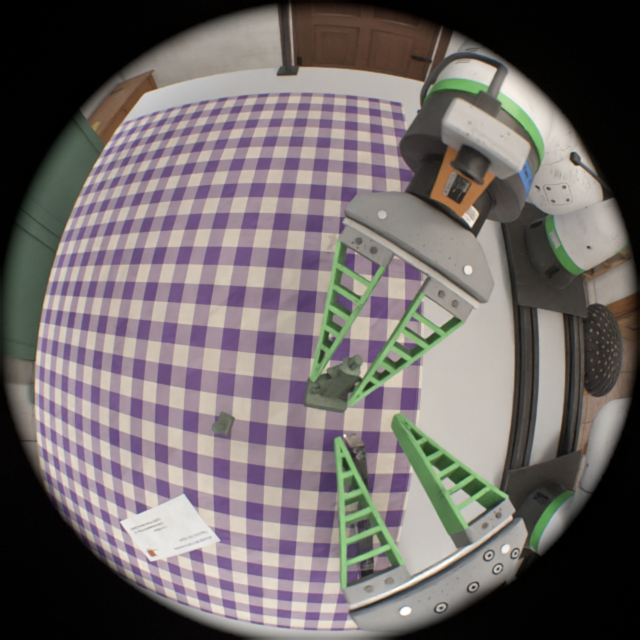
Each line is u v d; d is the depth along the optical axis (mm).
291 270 495
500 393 456
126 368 459
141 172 549
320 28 1139
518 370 449
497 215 180
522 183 134
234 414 448
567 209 208
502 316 485
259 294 487
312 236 508
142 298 485
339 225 513
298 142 556
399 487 425
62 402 438
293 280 492
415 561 390
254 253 501
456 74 127
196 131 572
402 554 395
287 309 482
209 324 476
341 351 470
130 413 442
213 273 494
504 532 102
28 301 770
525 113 111
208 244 505
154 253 503
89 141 905
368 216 177
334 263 192
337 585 379
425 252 170
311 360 467
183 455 431
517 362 455
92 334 470
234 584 374
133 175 548
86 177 1005
